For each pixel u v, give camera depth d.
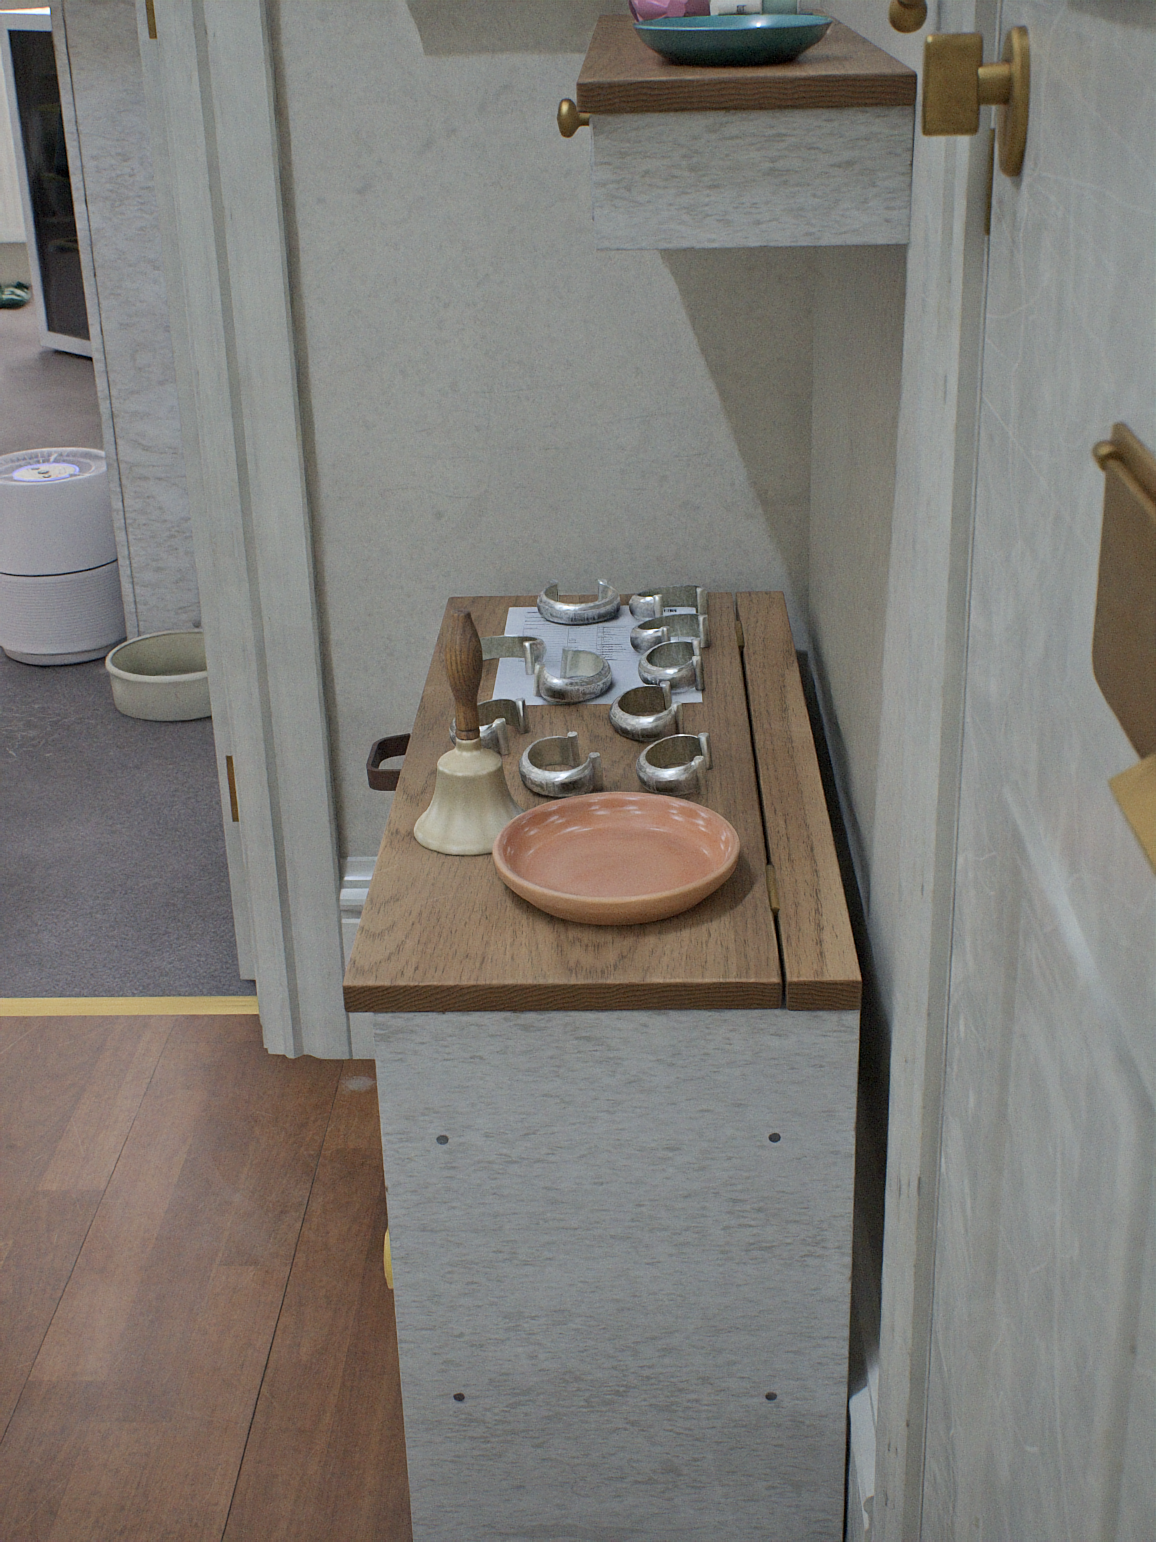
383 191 1.736
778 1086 1.220
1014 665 0.810
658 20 1.190
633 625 1.763
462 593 1.880
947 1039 1.018
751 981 1.187
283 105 1.710
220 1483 1.513
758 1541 1.364
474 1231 1.269
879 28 1.245
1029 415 0.771
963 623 0.936
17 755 2.825
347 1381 1.613
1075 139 0.681
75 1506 1.496
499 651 1.695
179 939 2.310
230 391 1.790
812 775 1.456
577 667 1.645
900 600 1.179
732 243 1.118
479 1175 1.252
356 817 1.976
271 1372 1.626
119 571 3.054
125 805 2.658
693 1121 1.231
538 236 1.747
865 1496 1.234
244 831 1.986
